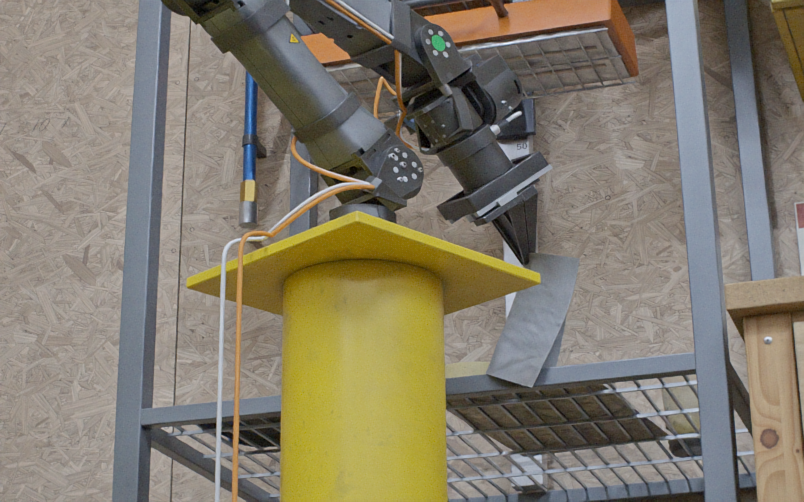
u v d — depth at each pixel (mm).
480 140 1906
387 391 1655
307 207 1706
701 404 1845
